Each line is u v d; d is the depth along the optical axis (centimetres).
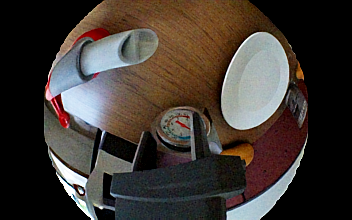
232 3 7.2
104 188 17.9
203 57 12.9
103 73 11.6
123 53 6.4
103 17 6.7
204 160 6.5
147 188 6.7
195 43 11.6
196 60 13.0
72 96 11.9
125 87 13.6
